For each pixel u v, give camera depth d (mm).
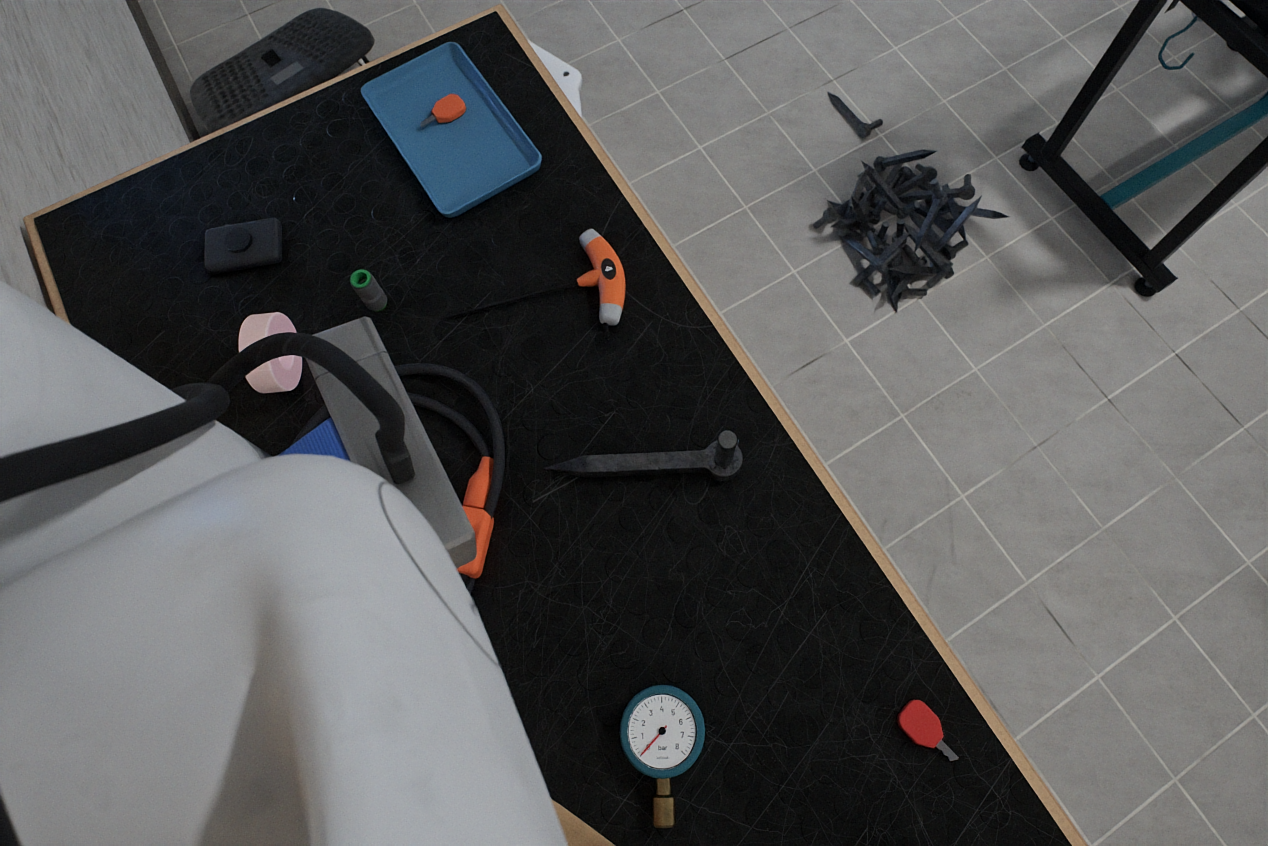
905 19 2075
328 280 748
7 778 105
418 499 241
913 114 1958
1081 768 1409
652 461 664
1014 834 574
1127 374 1695
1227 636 1493
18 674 110
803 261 1801
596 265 734
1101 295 1767
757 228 1834
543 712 606
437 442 688
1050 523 1575
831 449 1634
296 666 101
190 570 116
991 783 587
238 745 110
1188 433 1645
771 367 1703
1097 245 1816
